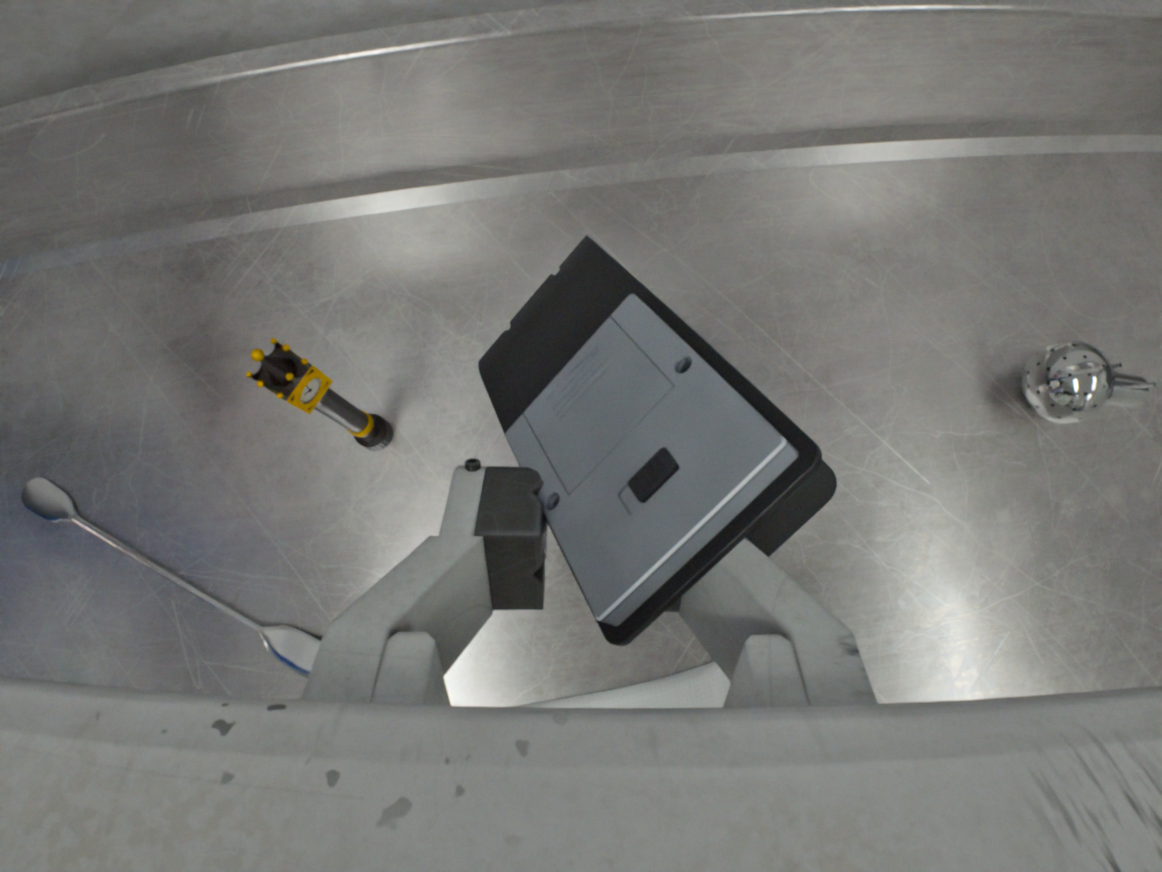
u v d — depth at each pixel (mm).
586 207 351
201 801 51
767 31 270
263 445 328
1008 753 54
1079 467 318
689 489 78
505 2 306
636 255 345
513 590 96
